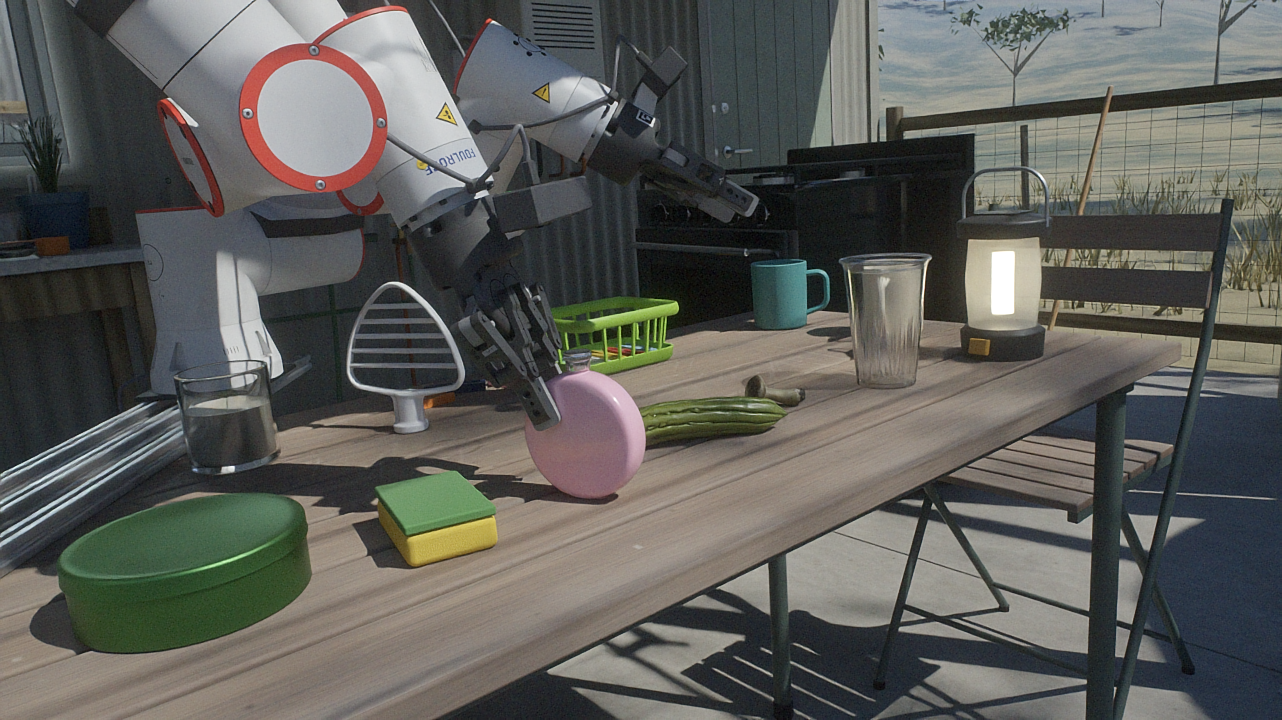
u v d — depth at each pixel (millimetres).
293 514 569
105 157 2495
